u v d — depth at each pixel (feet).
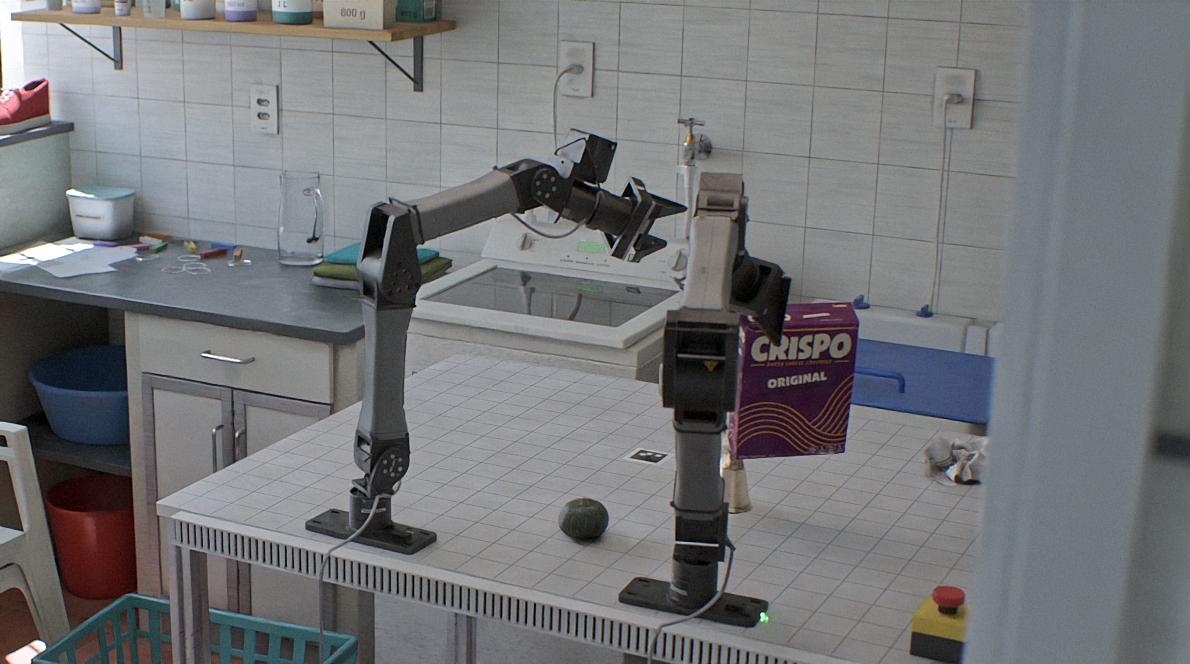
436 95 14.216
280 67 14.894
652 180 13.469
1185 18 2.552
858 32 12.370
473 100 14.061
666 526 8.830
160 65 15.516
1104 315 2.728
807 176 12.842
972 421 10.737
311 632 12.560
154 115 15.693
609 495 9.241
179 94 15.495
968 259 12.399
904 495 9.193
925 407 10.959
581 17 13.407
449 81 14.124
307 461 9.772
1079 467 2.811
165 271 14.675
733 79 12.931
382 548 8.592
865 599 7.975
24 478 12.596
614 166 13.598
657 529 8.794
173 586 9.344
